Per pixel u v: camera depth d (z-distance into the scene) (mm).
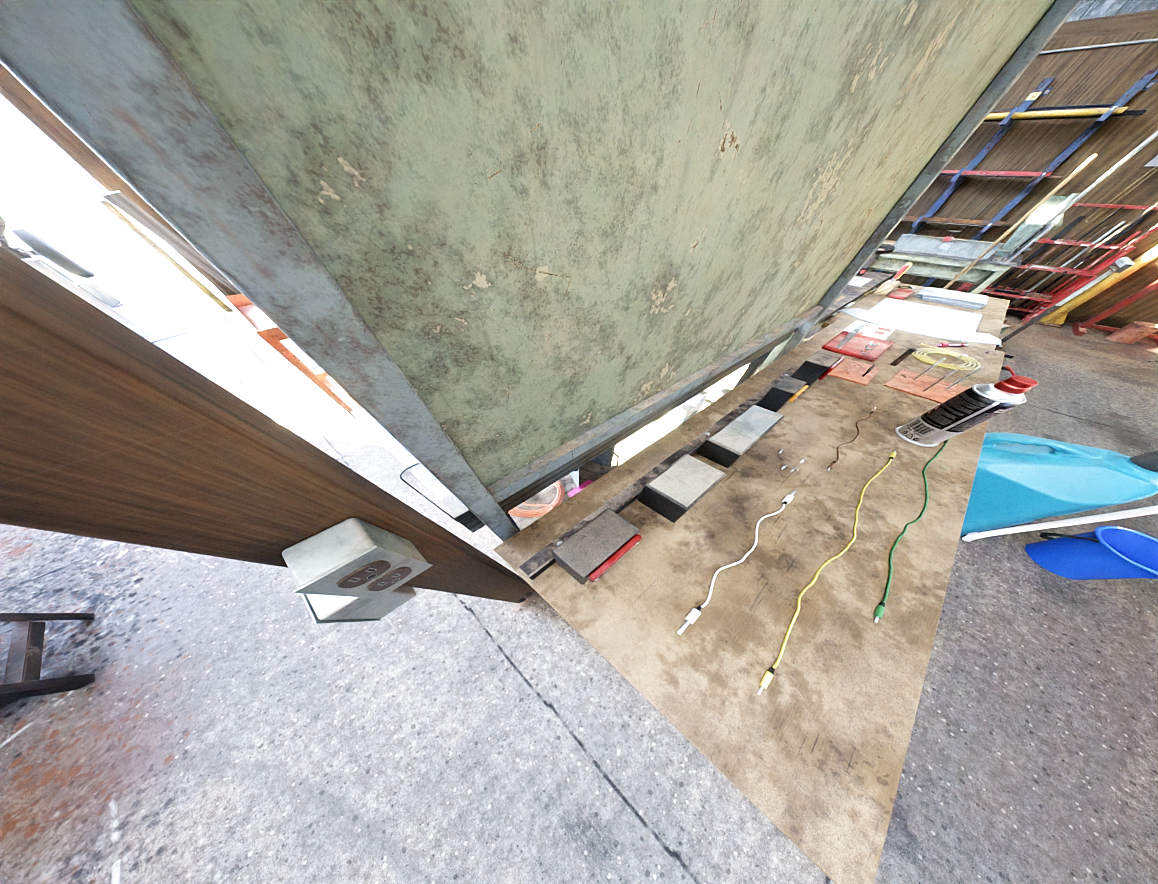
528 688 984
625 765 861
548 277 254
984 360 1143
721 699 395
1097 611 1191
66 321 107
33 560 1267
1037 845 770
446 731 906
